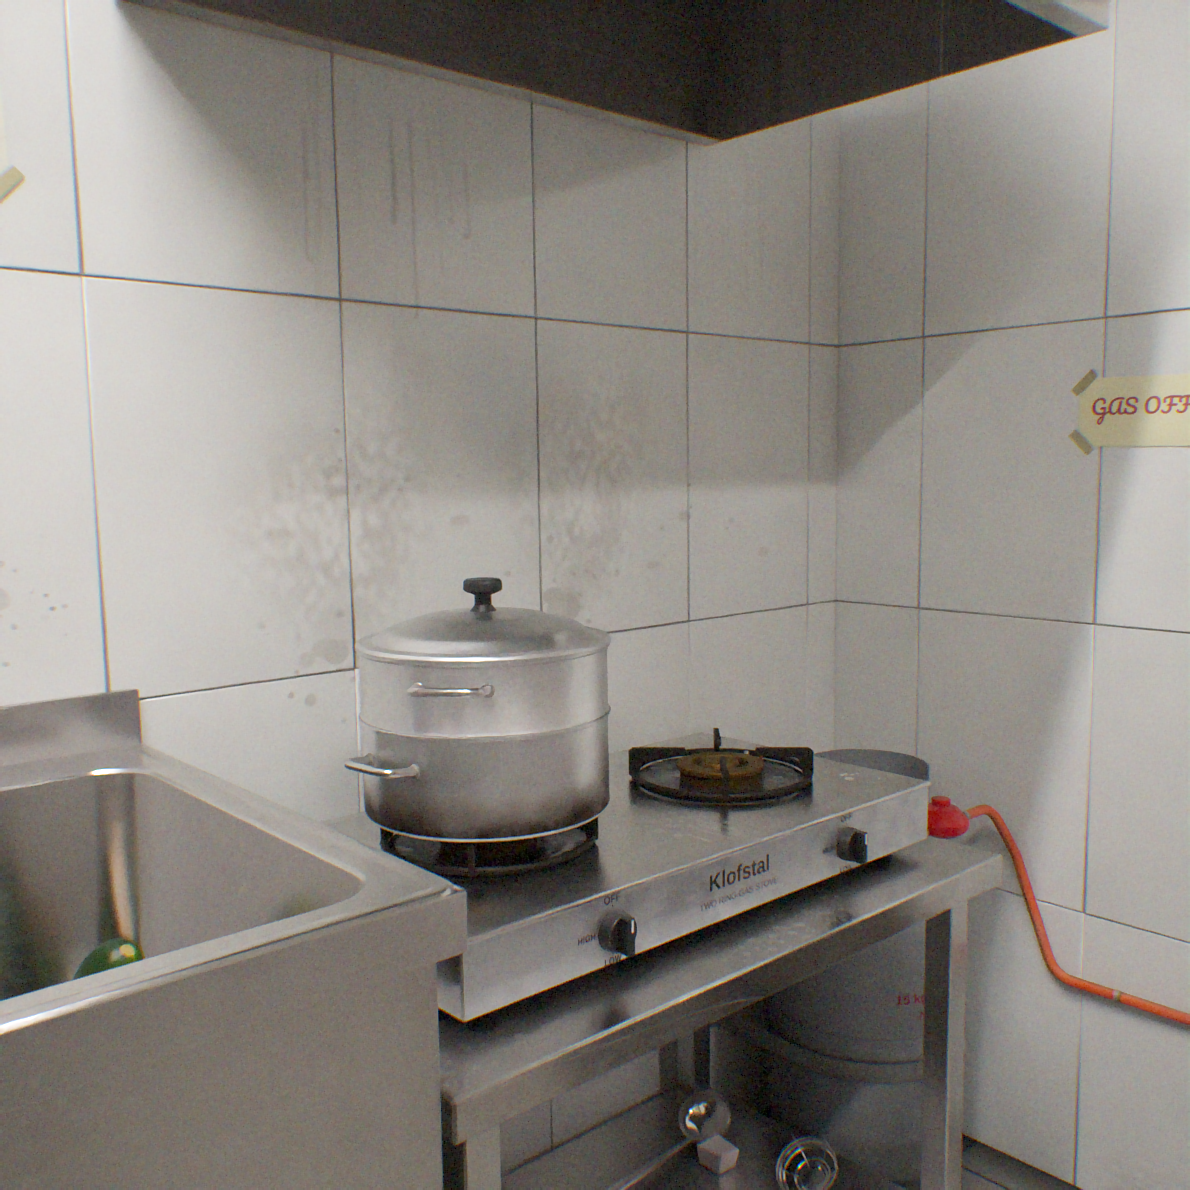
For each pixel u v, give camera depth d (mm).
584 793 1166
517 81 1541
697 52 1756
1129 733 1723
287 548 1381
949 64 1473
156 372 1263
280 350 1357
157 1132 685
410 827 1134
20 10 1147
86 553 1229
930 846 1495
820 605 2075
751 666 1962
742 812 1344
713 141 1761
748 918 1266
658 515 1789
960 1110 1499
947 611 1937
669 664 1830
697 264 1802
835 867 1344
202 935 1068
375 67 1410
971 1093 1979
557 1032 1017
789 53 1655
